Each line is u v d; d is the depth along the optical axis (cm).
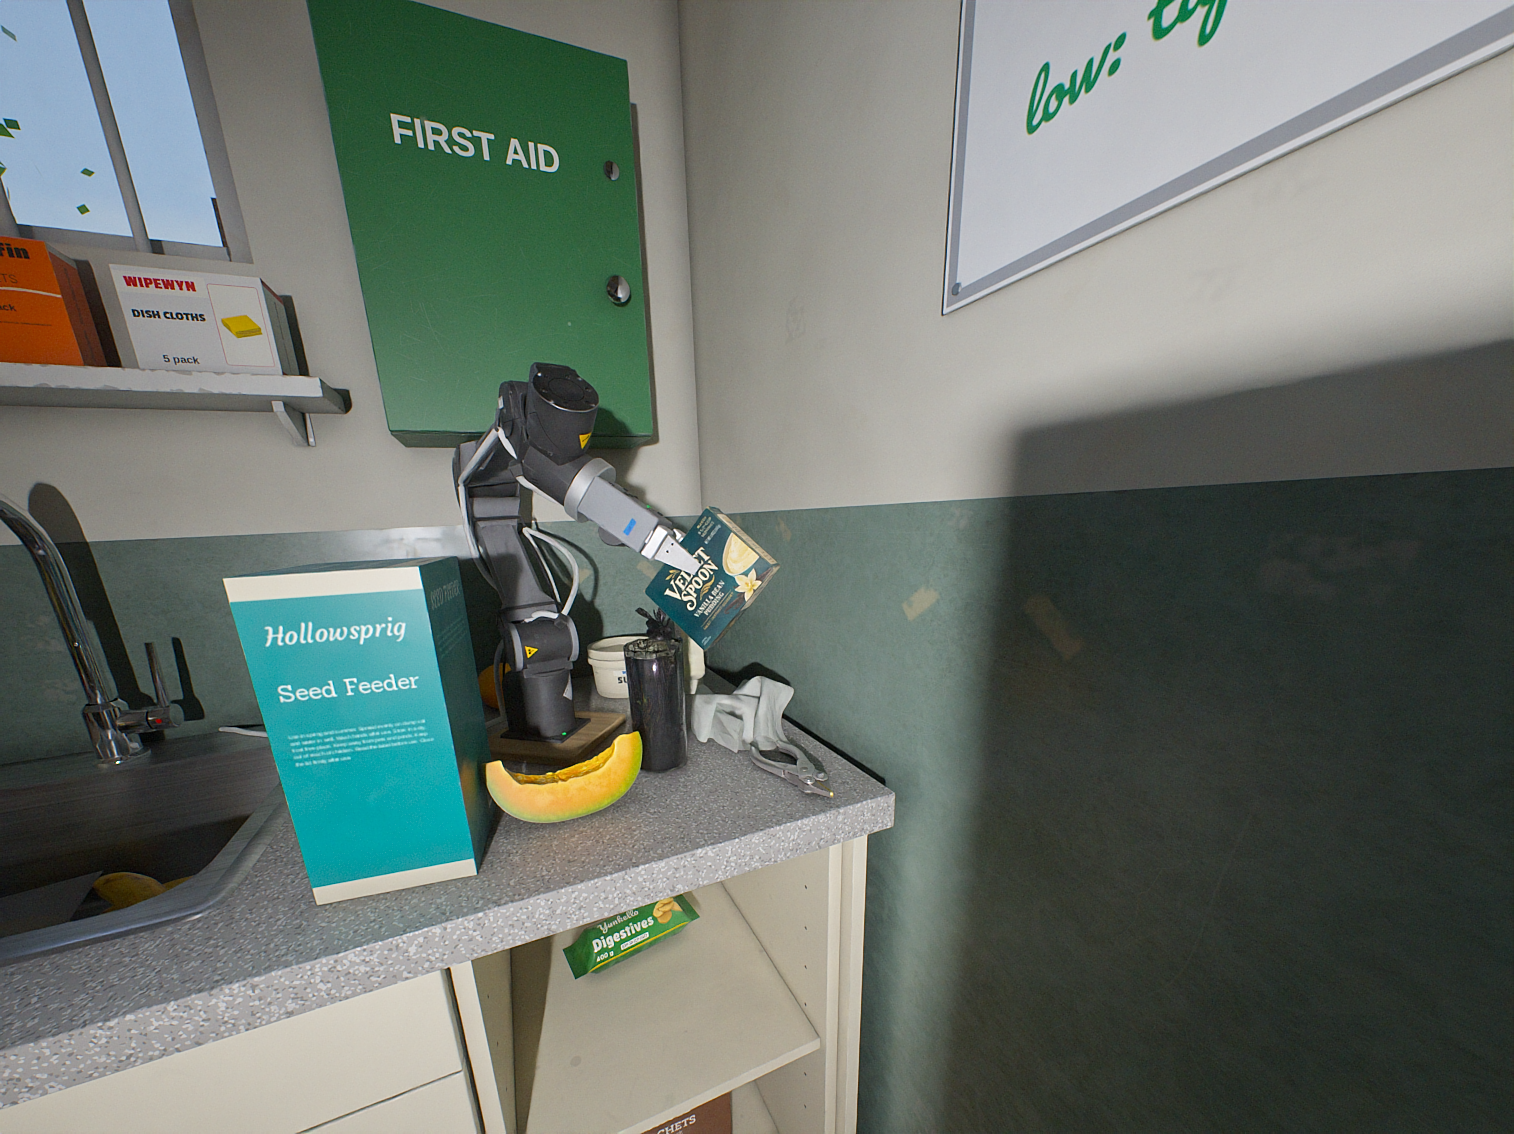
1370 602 24.4
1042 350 36.8
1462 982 23.5
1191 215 28.5
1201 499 29.7
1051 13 33.0
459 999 47.2
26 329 58.0
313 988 36.4
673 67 83.1
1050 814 41.2
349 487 79.4
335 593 36.4
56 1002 33.7
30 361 58.6
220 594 76.4
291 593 35.8
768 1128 90.1
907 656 53.8
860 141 50.0
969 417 43.1
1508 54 19.5
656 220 87.1
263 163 68.2
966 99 39.1
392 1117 45.1
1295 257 25.1
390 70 59.8
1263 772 28.9
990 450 41.7
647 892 45.2
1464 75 20.4
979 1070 52.4
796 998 74.9
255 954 36.8
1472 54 19.9
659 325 90.9
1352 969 26.7
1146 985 36.2
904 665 54.4
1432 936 24.1
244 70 65.7
